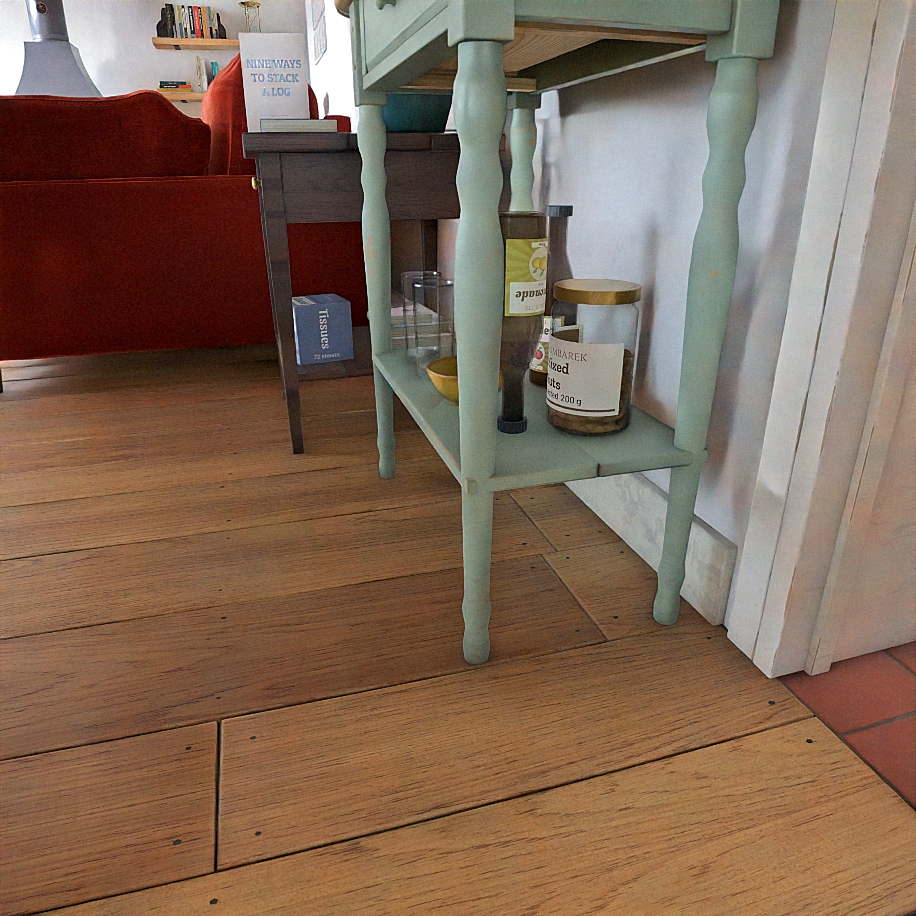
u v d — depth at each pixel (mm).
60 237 1647
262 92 1338
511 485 703
